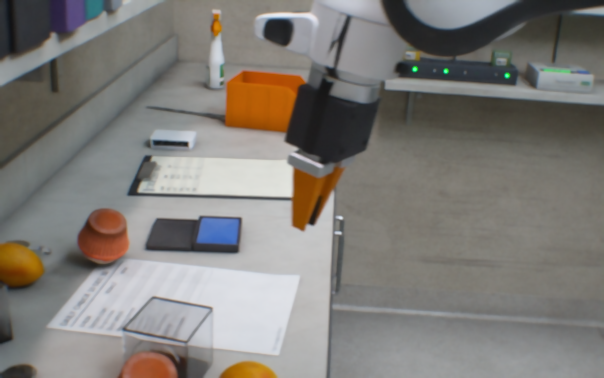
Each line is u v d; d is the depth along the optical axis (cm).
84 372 85.9
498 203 267.2
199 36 252.1
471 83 231.3
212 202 136.9
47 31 61.6
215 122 186.0
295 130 66.5
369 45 61.4
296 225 71.0
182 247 116.8
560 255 272.9
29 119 135.6
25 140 134.5
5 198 123.8
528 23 244.8
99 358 88.8
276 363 90.0
